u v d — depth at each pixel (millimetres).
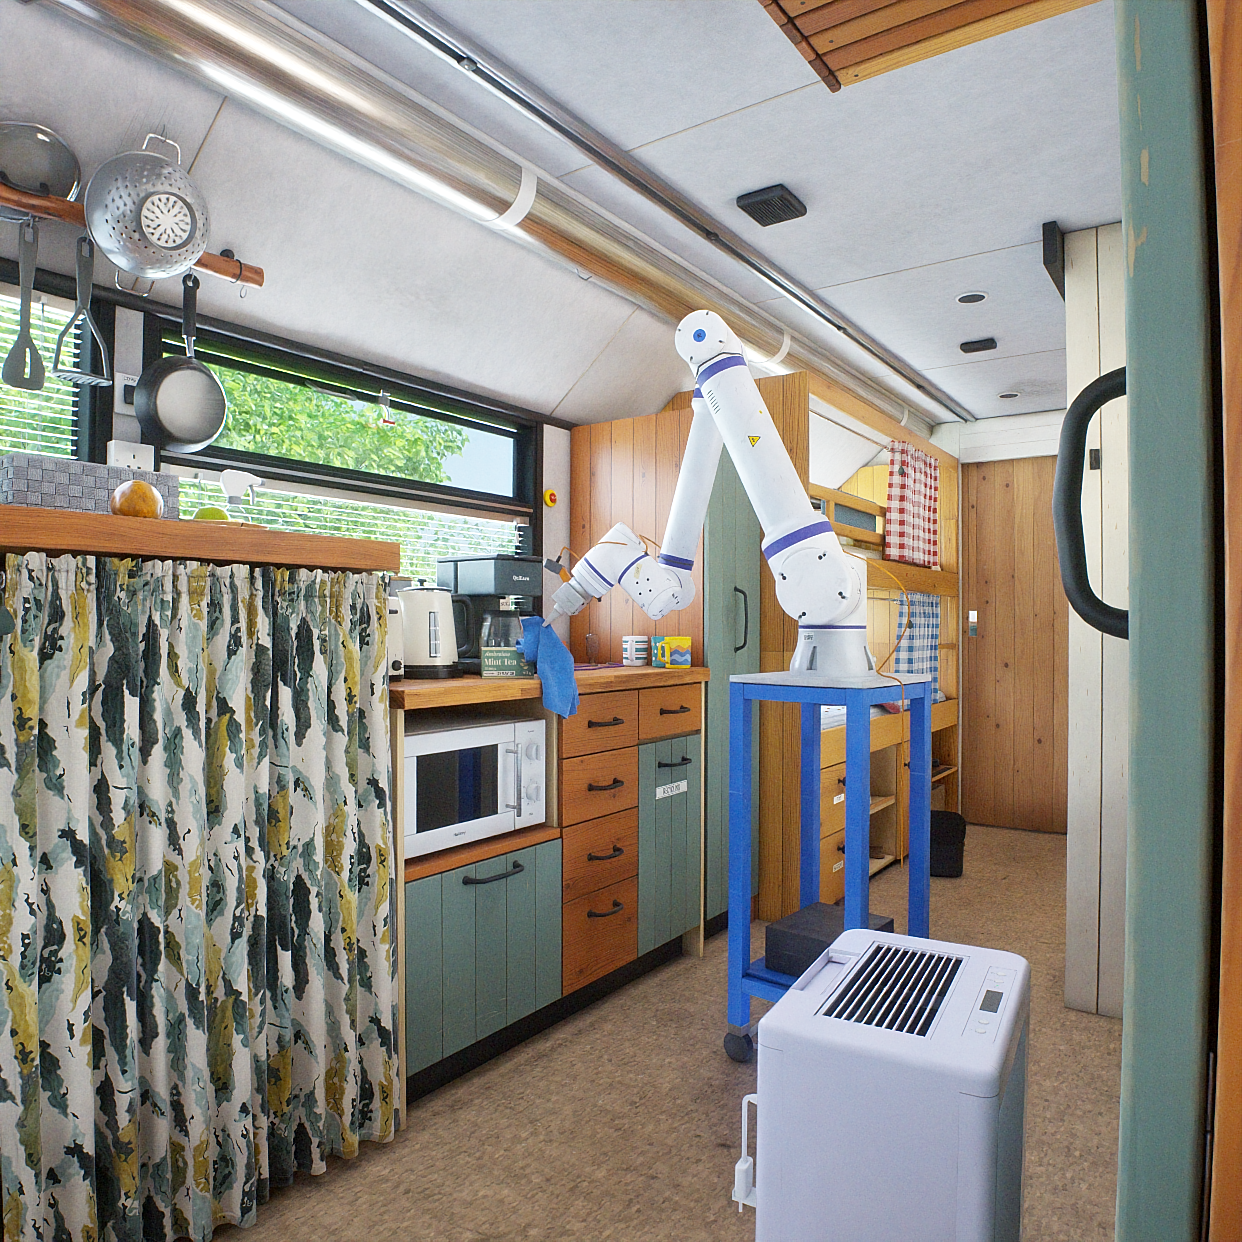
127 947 1293
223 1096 1426
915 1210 897
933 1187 888
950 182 2095
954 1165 879
